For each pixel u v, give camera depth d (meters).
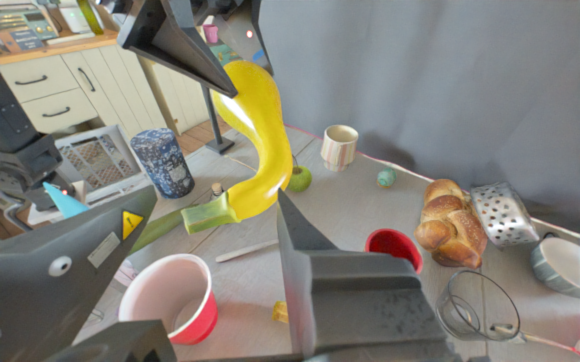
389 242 0.399
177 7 0.152
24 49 1.149
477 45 0.401
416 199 0.545
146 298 0.282
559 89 0.382
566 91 0.378
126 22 0.151
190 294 0.348
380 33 0.468
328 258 0.055
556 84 0.381
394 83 0.506
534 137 0.435
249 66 0.220
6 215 0.445
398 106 0.533
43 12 1.247
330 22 0.503
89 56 1.332
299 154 0.649
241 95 0.201
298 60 0.604
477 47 0.402
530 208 0.511
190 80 1.883
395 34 0.455
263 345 0.322
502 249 0.440
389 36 0.463
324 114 0.651
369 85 0.542
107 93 1.475
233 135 0.702
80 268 0.081
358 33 0.488
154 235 0.411
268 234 0.454
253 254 0.421
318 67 0.581
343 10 0.474
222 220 0.141
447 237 0.408
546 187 0.471
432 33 0.426
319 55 0.561
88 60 1.335
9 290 0.062
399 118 0.551
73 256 0.079
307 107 0.675
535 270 0.404
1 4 1.146
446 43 0.426
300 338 0.067
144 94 1.665
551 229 0.500
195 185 0.540
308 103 0.664
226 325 0.337
